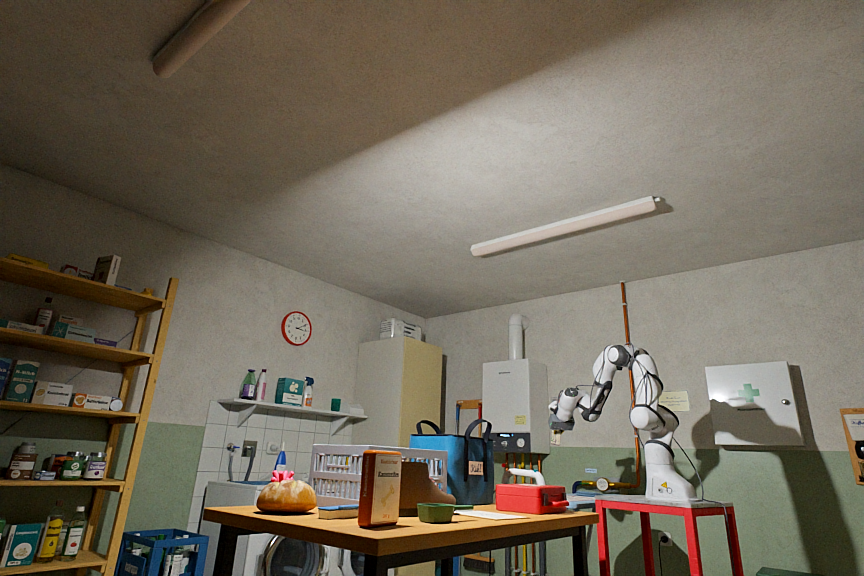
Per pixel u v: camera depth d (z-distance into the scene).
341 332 4.394
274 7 1.713
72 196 2.973
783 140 2.273
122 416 2.729
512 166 2.561
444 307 4.925
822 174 2.513
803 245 3.285
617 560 3.529
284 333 3.904
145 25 1.808
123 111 2.274
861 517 2.815
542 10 1.680
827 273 3.234
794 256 3.376
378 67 1.954
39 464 2.627
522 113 2.173
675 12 1.666
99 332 2.953
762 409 3.112
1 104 2.263
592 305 4.190
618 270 3.828
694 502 2.004
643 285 3.967
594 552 3.638
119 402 2.739
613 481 3.681
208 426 3.338
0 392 2.329
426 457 1.806
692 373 3.566
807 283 3.286
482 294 4.501
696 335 3.620
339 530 1.158
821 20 1.671
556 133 2.293
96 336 2.937
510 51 1.851
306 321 4.098
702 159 2.436
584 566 1.847
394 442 3.939
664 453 2.189
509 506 1.822
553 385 4.207
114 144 2.523
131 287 3.134
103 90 2.146
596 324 4.121
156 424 3.100
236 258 3.734
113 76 2.063
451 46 1.841
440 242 3.479
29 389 2.407
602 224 3.123
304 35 1.821
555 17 1.704
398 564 1.163
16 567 2.245
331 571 3.157
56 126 2.402
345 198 2.947
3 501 2.493
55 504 2.648
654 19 1.695
